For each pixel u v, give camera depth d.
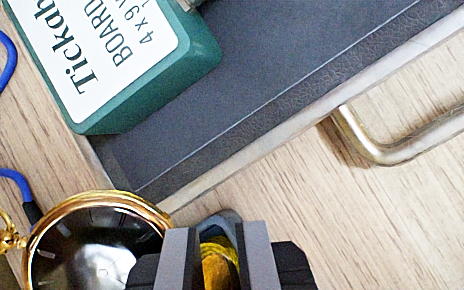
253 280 0.077
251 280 0.077
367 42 0.177
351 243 0.212
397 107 0.203
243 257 0.084
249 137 0.195
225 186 0.232
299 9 0.181
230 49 0.192
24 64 0.272
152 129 0.206
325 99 0.183
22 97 0.273
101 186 0.220
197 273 0.090
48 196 0.270
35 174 0.273
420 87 0.199
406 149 0.179
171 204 0.208
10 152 0.278
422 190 0.201
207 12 0.195
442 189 0.198
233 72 0.192
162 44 0.162
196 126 0.199
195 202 0.238
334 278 0.215
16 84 0.274
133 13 0.165
